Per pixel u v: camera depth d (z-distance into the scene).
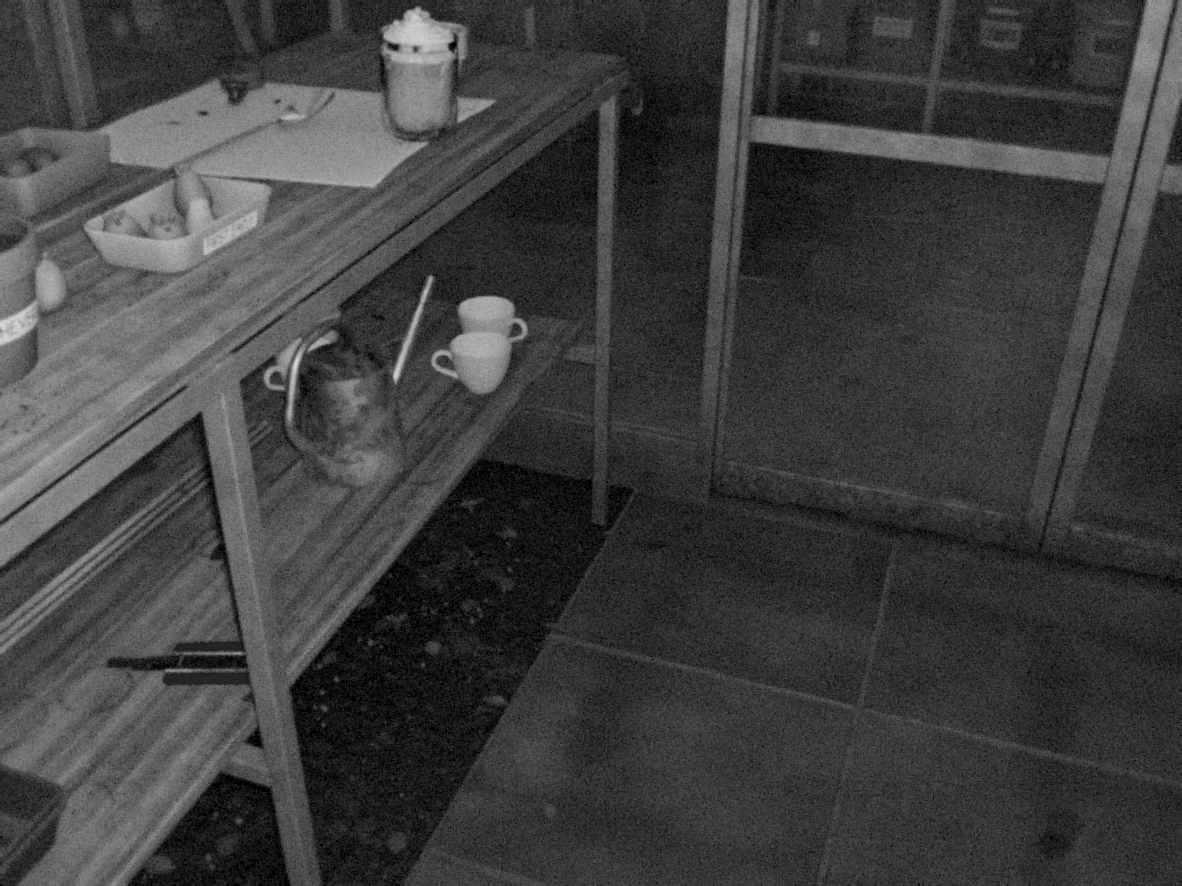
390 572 1.945
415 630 1.819
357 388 1.451
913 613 1.869
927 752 1.608
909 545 2.025
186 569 1.358
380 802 1.520
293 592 1.324
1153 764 1.589
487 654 1.776
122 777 1.082
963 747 1.616
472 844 1.464
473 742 1.614
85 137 1.198
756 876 1.427
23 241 0.783
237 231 1.036
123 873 0.991
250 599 1.003
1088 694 1.709
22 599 1.305
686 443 2.082
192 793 1.073
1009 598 1.904
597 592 1.905
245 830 1.476
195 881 1.408
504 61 1.666
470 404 1.704
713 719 1.659
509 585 1.913
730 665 1.758
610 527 2.066
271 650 1.038
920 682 1.730
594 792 1.540
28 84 4.721
